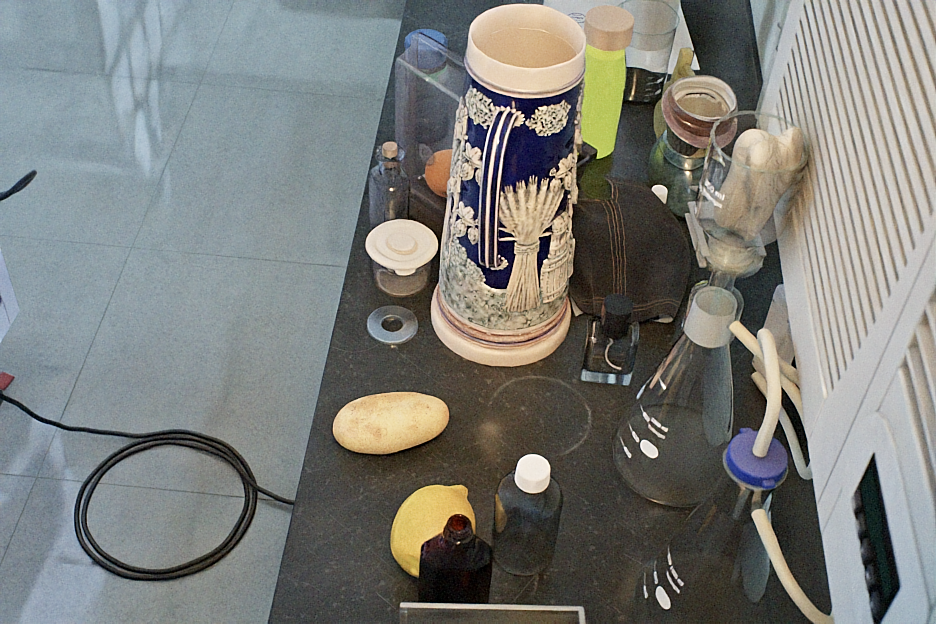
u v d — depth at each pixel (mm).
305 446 2196
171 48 3074
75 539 2034
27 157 2739
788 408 1289
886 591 670
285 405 2262
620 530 1168
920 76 715
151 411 2237
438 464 1214
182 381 2292
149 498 2100
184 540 2043
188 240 2570
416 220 1474
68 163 2731
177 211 2634
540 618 896
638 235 1388
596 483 1207
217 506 2095
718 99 1474
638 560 1145
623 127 1629
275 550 2038
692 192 1477
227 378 2302
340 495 1181
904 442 674
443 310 1320
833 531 792
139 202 2649
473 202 1191
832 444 812
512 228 1188
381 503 1177
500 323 1274
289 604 1094
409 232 1376
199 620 1938
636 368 1319
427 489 1111
